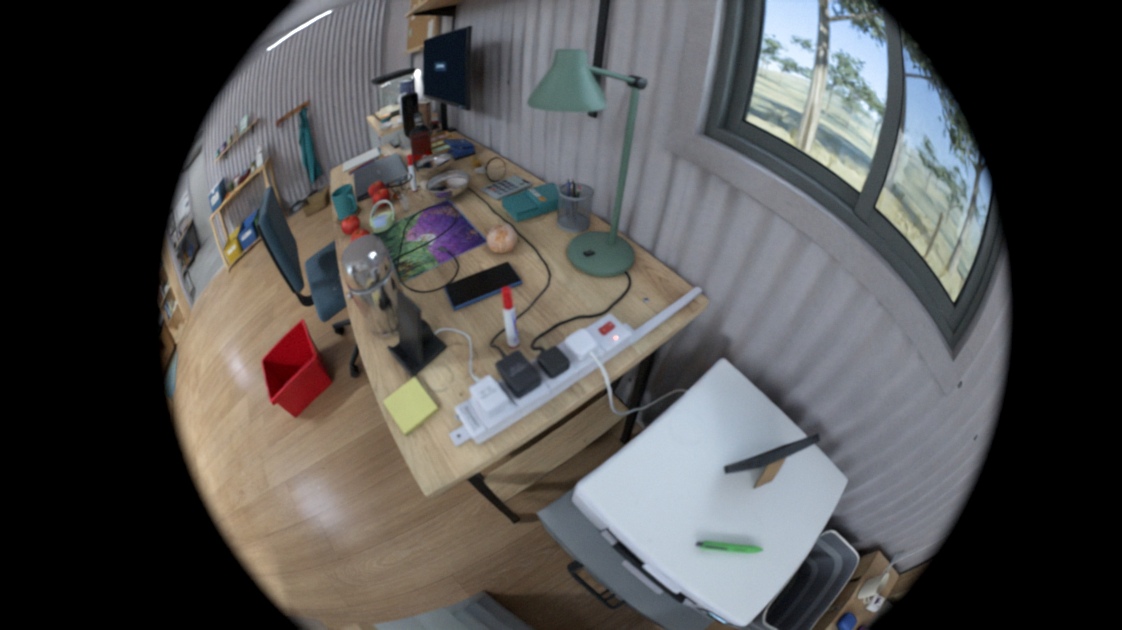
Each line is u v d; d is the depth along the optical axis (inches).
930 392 11.65
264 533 18.36
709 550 13.96
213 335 43.40
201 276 58.76
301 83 54.78
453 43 27.82
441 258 28.29
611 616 28.75
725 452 18.28
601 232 30.87
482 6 29.42
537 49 28.04
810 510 14.83
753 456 17.53
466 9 31.84
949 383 9.14
